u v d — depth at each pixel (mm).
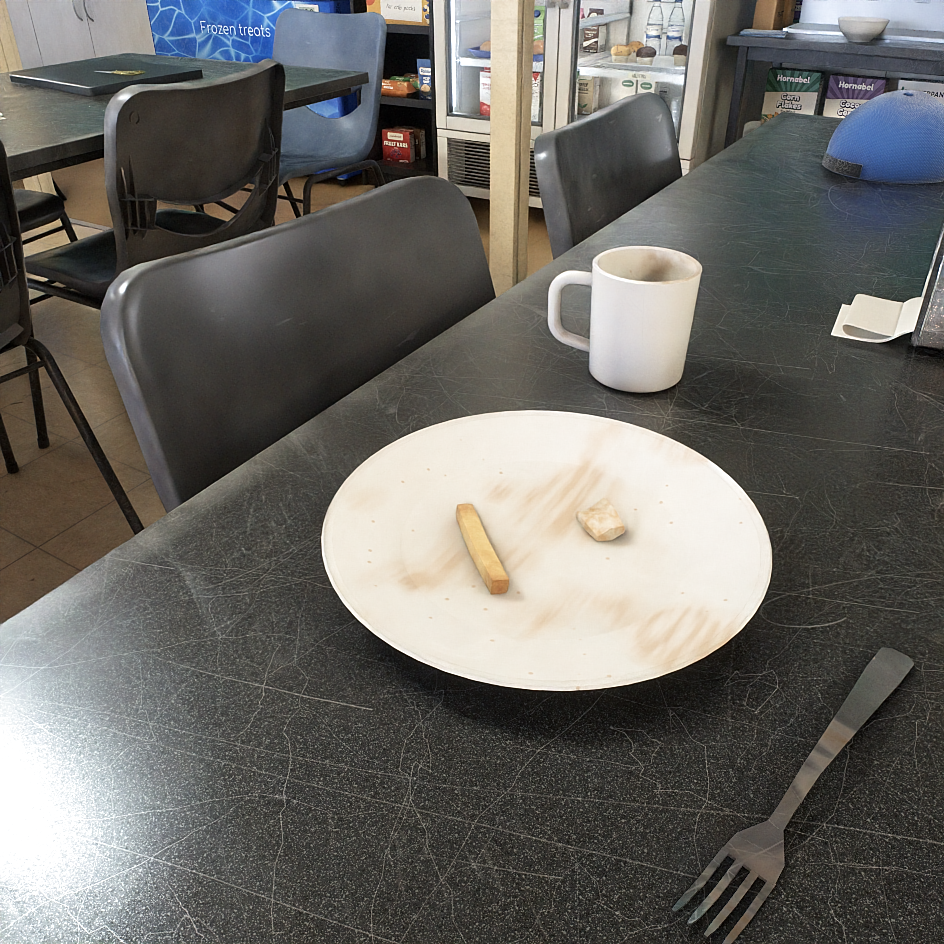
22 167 1377
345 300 829
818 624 439
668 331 620
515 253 2429
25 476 1893
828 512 521
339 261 817
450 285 911
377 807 352
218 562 487
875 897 316
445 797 355
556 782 361
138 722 390
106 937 306
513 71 2150
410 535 495
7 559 1646
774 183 1159
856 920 308
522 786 359
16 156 1363
